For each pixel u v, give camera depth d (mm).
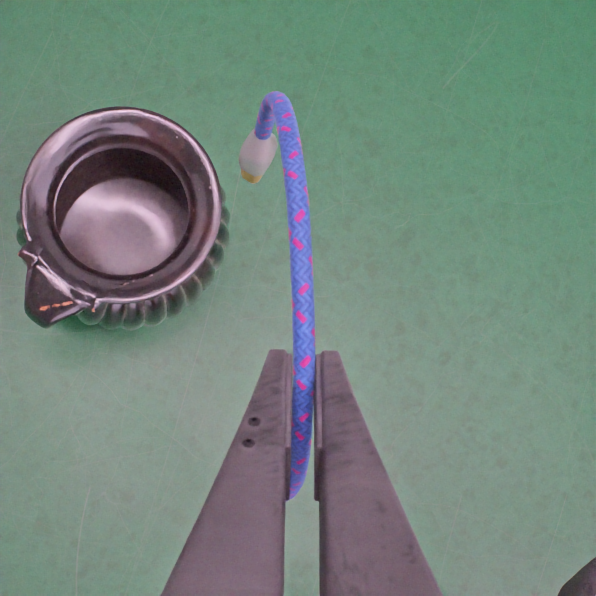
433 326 780
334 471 313
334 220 784
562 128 800
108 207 770
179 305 709
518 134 798
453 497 768
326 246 782
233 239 779
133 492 757
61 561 749
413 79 798
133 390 764
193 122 786
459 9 805
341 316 777
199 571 291
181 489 759
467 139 795
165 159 696
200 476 760
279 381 334
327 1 801
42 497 753
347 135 791
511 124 798
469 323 781
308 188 785
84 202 769
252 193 783
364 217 785
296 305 331
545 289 787
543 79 803
